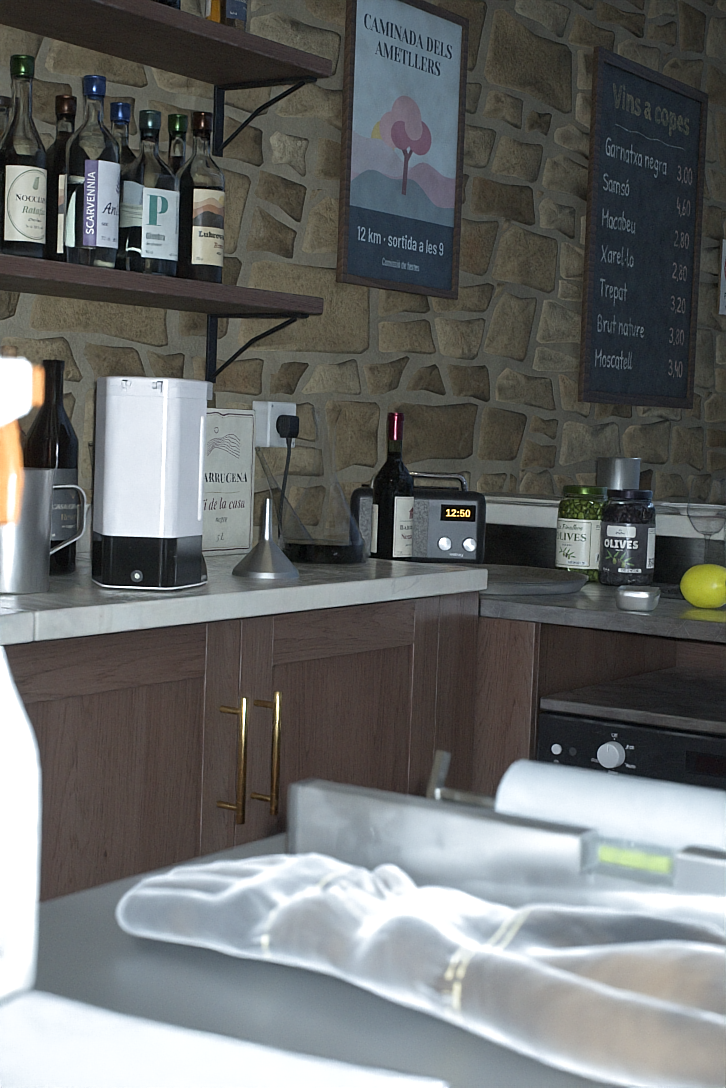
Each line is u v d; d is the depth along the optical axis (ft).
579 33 13.635
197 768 7.468
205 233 9.038
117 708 7.021
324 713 8.222
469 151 12.380
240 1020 2.352
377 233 11.436
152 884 2.746
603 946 2.435
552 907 2.508
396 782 8.785
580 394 13.952
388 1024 2.357
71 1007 2.195
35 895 2.398
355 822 3.029
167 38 8.805
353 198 11.184
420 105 11.751
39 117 8.959
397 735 8.762
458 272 12.252
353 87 11.057
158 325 9.810
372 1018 2.379
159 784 7.269
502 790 3.245
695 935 2.423
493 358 12.947
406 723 8.824
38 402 2.424
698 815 3.026
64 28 8.663
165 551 7.399
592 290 13.946
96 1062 2.036
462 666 9.192
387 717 8.675
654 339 15.012
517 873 2.859
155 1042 2.098
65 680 6.725
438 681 9.002
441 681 9.027
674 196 15.143
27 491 7.061
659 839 3.048
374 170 11.357
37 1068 1.990
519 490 13.411
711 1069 2.044
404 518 10.448
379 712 8.612
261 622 7.726
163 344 9.876
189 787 7.433
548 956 2.353
